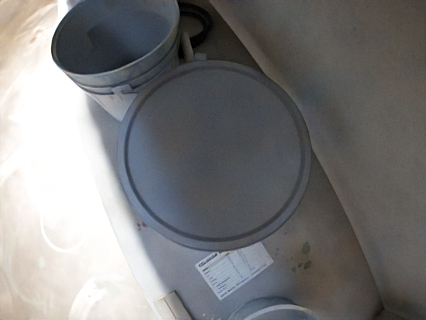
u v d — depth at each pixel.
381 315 0.424
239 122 0.269
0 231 0.614
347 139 0.441
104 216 0.676
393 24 0.221
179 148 0.256
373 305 0.440
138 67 0.303
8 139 0.704
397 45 0.234
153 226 0.231
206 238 0.234
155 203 0.240
